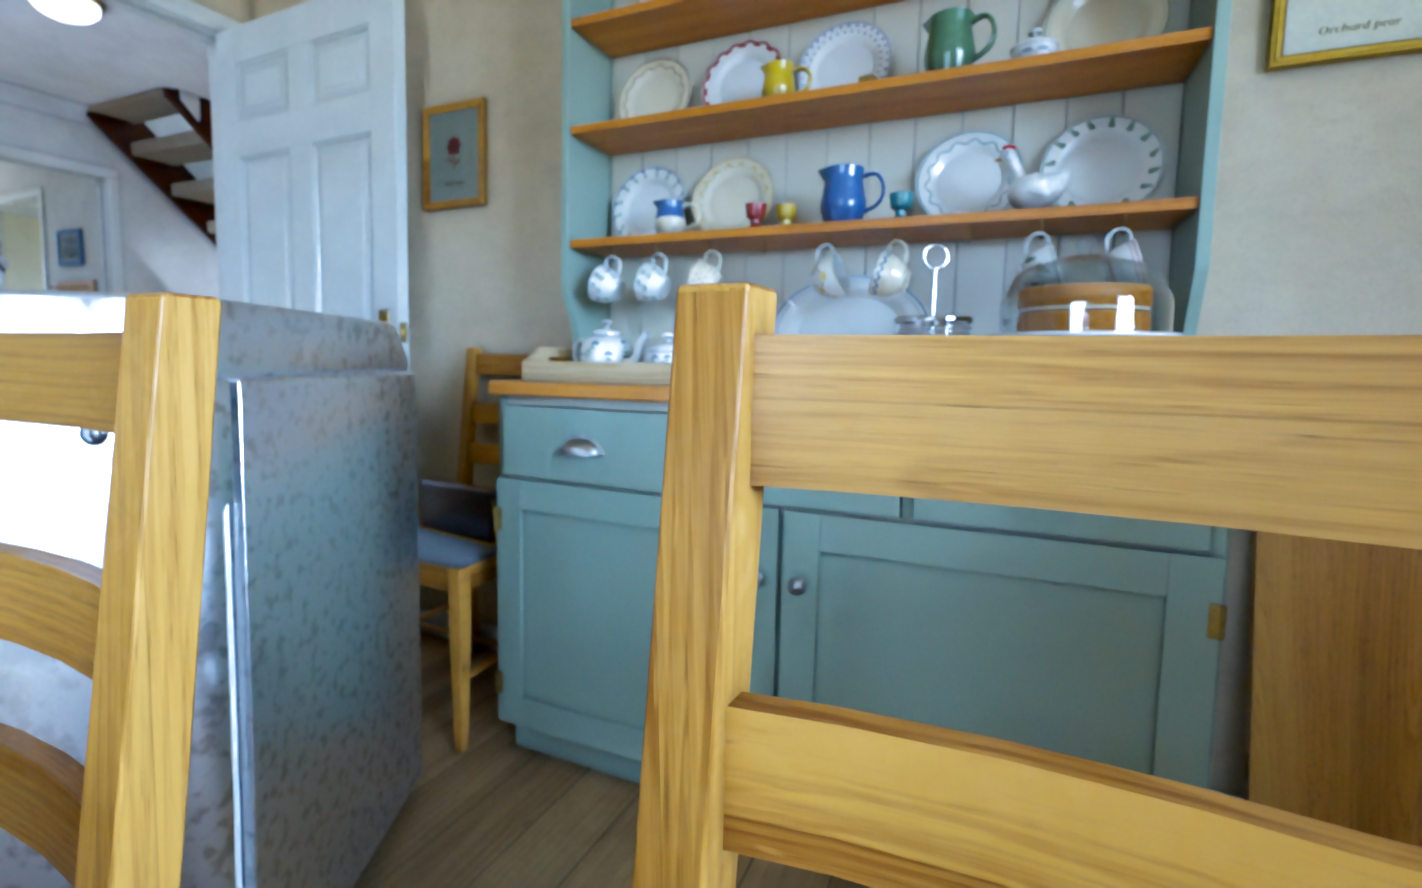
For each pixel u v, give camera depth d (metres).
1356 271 1.217
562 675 1.465
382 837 1.226
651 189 1.762
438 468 2.198
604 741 1.420
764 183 1.618
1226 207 1.289
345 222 2.092
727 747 0.267
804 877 1.206
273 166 2.235
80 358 0.422
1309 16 1.213
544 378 1.453
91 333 0.412
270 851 0.878
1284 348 0.204
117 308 0.732
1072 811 0.224
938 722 1.135
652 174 1.753
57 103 4.073
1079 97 1.352
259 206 2.283
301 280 2.204
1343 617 1.183
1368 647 1.166
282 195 2.224
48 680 0.725
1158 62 1.197
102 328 0.731
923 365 0.249
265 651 0.859
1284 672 1.209
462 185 2.063
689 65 1.702
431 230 2.143
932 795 0.242
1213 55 1.104
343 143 2.088
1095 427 0.228
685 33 1.644
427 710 1.756
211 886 0.786
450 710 1.758
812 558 1.202
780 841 0.264
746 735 0.264
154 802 0.361
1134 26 1.290
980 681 1.102
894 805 0.248
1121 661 1.015
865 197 1.421
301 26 2.122
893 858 0.249
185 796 0.375
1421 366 0.189
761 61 1.614
